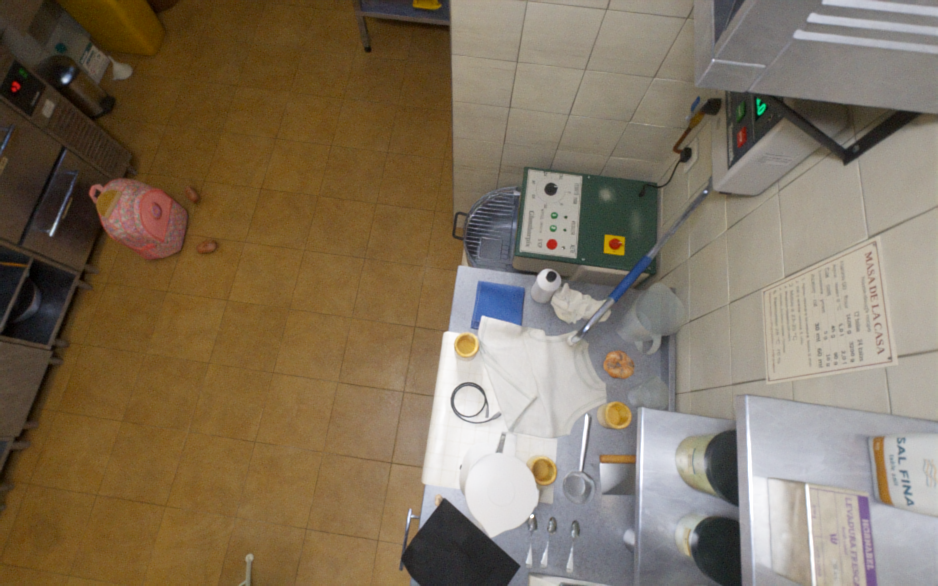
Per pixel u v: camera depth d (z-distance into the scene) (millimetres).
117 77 2831
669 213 1600
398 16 2605
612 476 1340
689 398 1283
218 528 2102
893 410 675
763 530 543
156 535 2094
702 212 1357
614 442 1374
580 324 1480
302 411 2254
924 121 688
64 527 2105
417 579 1268
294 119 2751
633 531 1267
